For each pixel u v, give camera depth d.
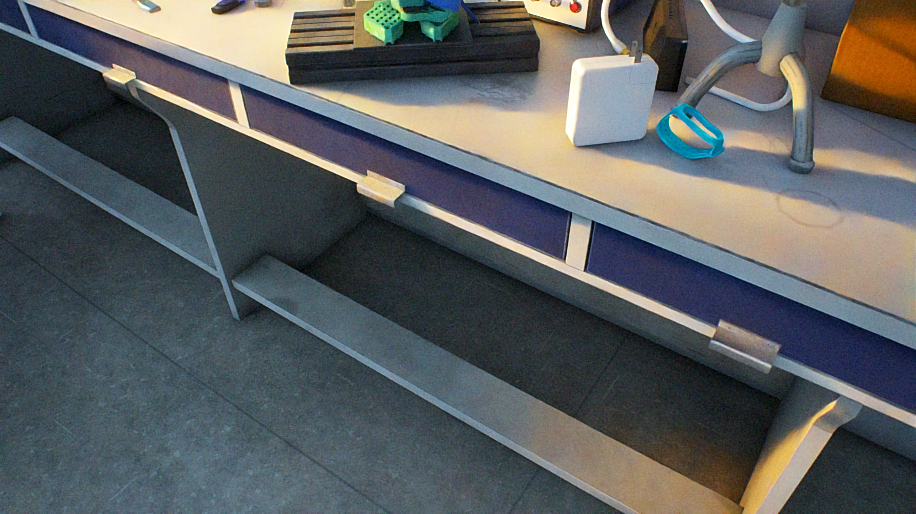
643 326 1.375
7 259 1.655
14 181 1.902
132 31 0.925
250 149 1.323
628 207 0.611
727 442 1.252
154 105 1.102
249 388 1.359
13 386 1.364
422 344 1.285
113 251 1.671
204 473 1.219
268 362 1.408
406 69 0.787
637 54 0.629
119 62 1.038
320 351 1.429
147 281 1.591
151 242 1.695
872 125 0.712
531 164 0.662
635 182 0.639
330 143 0.839
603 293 1.387
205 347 1.440
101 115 2.164
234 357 1.419
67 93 2.065
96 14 0.960
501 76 0.796
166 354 1.426
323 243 1.645
